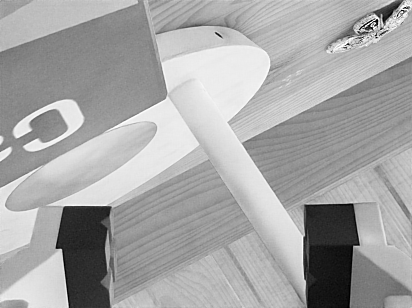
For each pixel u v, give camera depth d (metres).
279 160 1.149
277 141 1.154
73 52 0.286
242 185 0.477
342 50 0.628
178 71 0.470
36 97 0.302
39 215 0.238
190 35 0.468
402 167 1.182
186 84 0.487
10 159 0.339
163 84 0.353
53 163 0.494
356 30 0.612
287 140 1.156
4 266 0.223
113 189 0.594
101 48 0.294
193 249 1.115
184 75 0.480
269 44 0.567
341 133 1.163
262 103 0.671
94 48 0.291
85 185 0.556
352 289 0.232
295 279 0.469
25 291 0.221
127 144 0.529
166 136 0.554
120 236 1.112
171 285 1.125
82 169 0.527
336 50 0.627
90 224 0.235
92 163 0.527
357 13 0.599
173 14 0.457
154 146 0.559
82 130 0.350
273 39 0.562
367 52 0.691
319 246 0.228
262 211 0.474
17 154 0.338
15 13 0.247
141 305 1.124
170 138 0.561
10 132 0.317
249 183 0.477
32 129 0.325
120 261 1.105
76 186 0.549
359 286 0.230
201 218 1.124
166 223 1.120
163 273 1.106
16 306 0.212
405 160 1.184
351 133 1.164
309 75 0.668
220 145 0.481
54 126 0.333
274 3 0.511
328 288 0.234
